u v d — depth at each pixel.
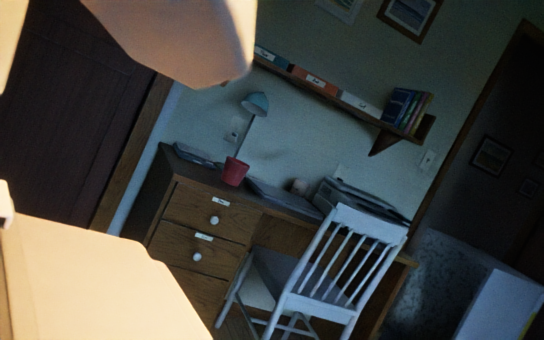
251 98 1.935
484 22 2.481
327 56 2.241
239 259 1.818
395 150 2.526
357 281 2.387
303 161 2.358
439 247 2.570
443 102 2.541
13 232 0.209
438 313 2.436
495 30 2.518
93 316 0.189
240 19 0.098
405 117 2.279
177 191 1.656
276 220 2.329
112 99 1.409
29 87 1.329
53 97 1.356
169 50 0.101
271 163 2.302
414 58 2.404
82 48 1.338
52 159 1.401
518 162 4.640
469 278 2.355
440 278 2.497
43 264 0.208
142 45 0.098
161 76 1.401
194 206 1.694
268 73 2.167
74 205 1.454
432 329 2.434
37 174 1.400
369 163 2.494
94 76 1.375
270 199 1.880
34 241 0.223
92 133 1.417
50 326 0.171
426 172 2.638
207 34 0.095
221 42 0.099
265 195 1.888
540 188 4.837
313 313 1.943
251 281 2.456
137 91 1.419
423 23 2.355
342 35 2.237
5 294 0.160
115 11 0.085
